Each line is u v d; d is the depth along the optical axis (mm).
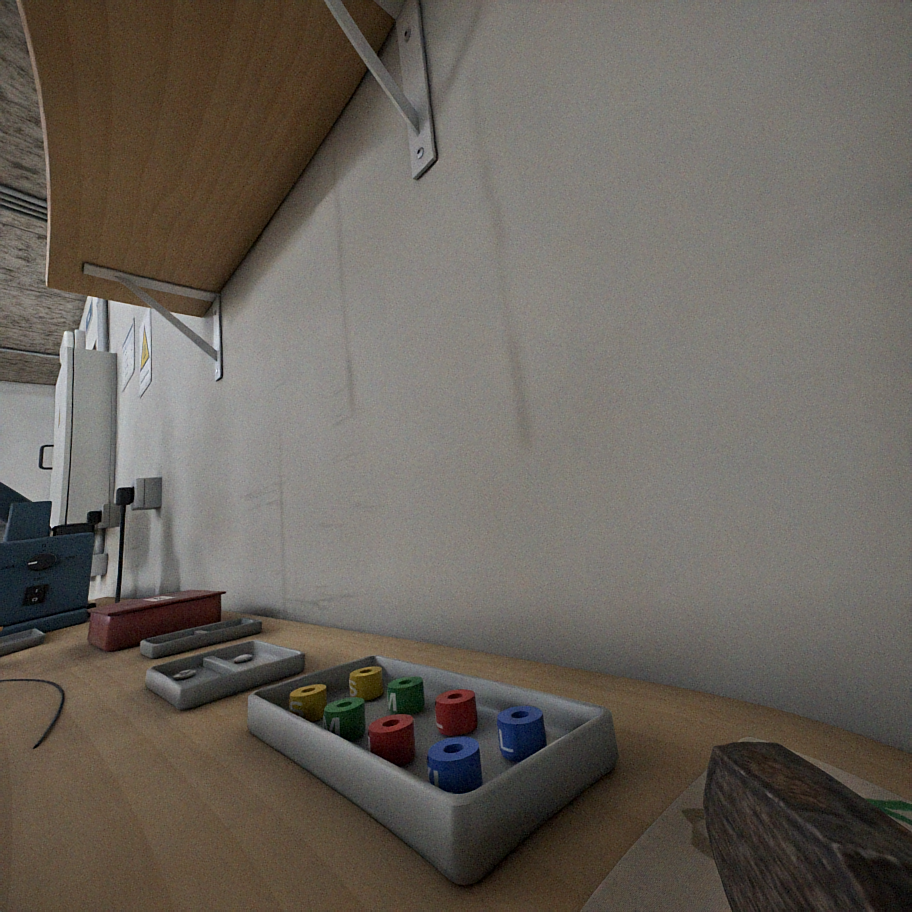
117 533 1631
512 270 333
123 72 491
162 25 456
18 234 2170
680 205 247
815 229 206
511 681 258
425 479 398
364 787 153
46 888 172
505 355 334
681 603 239
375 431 460
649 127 262
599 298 280
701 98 243
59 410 1907
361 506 473
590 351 283
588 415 282
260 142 557
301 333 597
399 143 446
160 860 161
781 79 221
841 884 72
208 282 825
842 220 200
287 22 448
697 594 233
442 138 398
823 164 207
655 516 250
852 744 177
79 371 1753
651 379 254
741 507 220
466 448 361
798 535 204
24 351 3187
